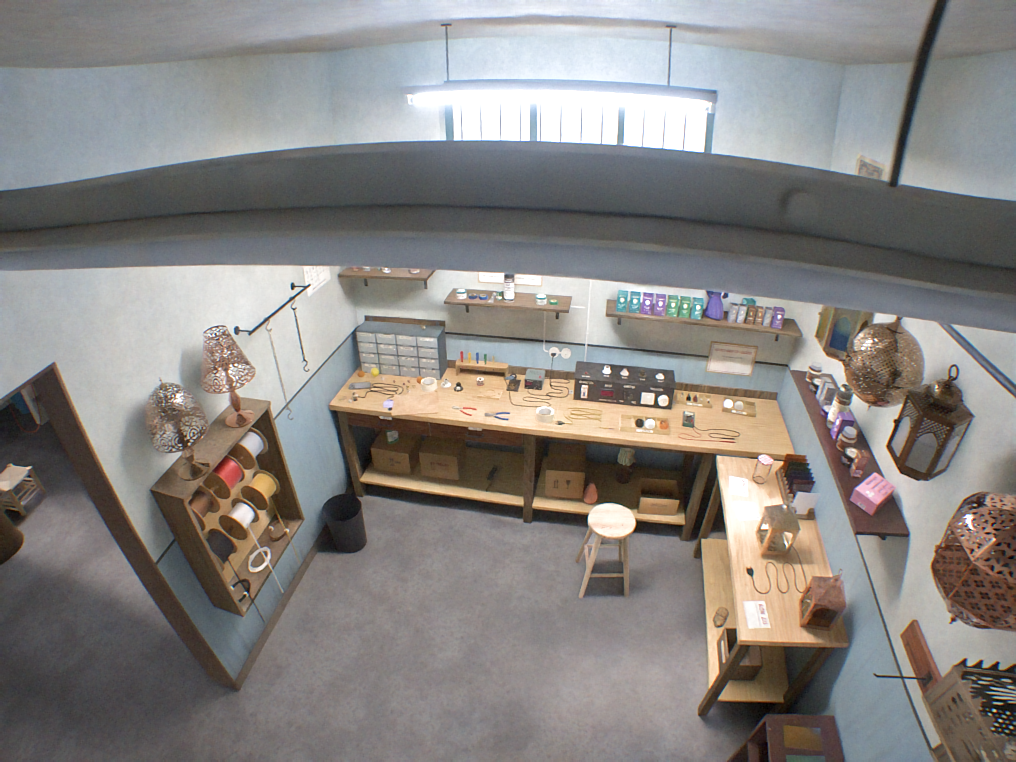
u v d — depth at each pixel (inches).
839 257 10.23
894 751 57.22
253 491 102.23
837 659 78.81
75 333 61.59
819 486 102.75
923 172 66.32
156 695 99.16
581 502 146.43
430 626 121.25
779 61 95.52
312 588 129.80
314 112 114.36
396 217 12.37
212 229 12.74
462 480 154.93
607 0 47.27
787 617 82.51
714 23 58.10
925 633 56.53
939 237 10.43
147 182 14.23
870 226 10.82
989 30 39.46
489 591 130.00
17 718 91.32
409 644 116.89
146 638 111.74
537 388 143.37
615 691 105.43
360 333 146.70
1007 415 47.99
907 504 67.07
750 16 47.52
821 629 78.83
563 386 145.43
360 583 131.77
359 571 135.09
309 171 13.18
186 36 46.80
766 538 93.05
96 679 100.30
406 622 122.10
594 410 135.83
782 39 65.06
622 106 113.41
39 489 151.49
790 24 48.83
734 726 95.15
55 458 170.21
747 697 93.47
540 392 143.17
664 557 137.01
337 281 138.97
